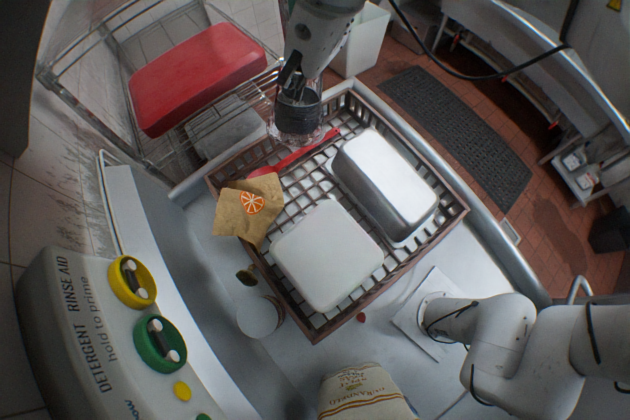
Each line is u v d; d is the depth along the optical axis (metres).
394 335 0.548
